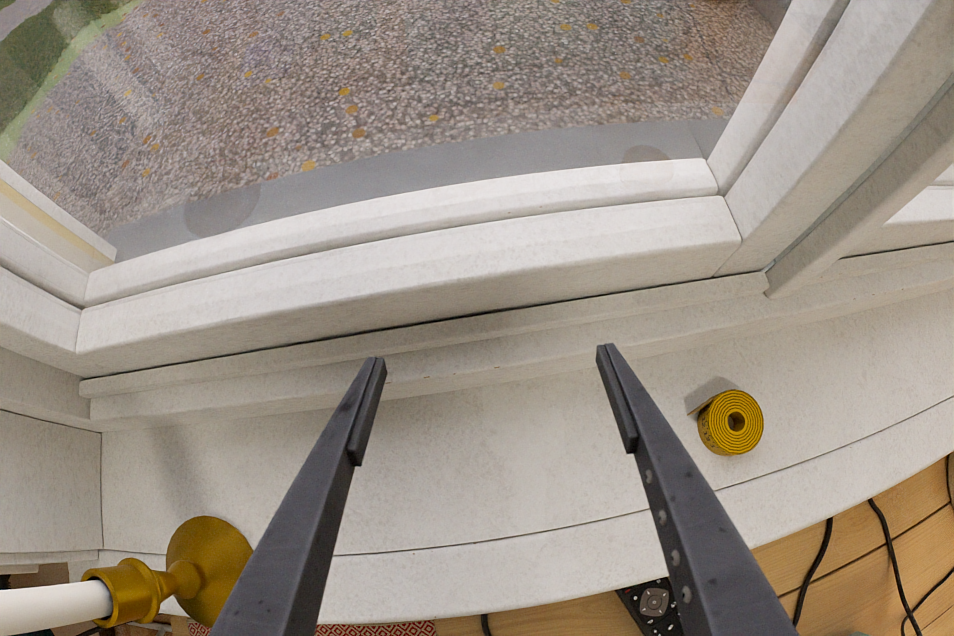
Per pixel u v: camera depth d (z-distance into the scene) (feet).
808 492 0.818
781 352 0.937
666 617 1.120
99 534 0.837
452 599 0.801
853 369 0.907
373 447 0.919
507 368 0.826
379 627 1.215
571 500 0.861
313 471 0.248
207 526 0.840
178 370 0.804
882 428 0.846
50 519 0.691
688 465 0.228
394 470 0.901
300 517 0.218
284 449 0.924
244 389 0.824
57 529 0.703
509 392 0.947
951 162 0.362
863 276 0.837
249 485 0.898
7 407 0.620
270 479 0.902
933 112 0.338
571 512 0.852
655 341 0.824
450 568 0.824
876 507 1.197
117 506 0.880
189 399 0.821
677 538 0.192
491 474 0.889
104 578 0.497
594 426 0.911
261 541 0.203
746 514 0.818
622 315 0.822
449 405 0.944
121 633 3.123
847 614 1.086
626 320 0.833
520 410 0.932
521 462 0.894
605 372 0.322
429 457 0.907
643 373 0.944
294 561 0.193
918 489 1.207
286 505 0.225
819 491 0.815
